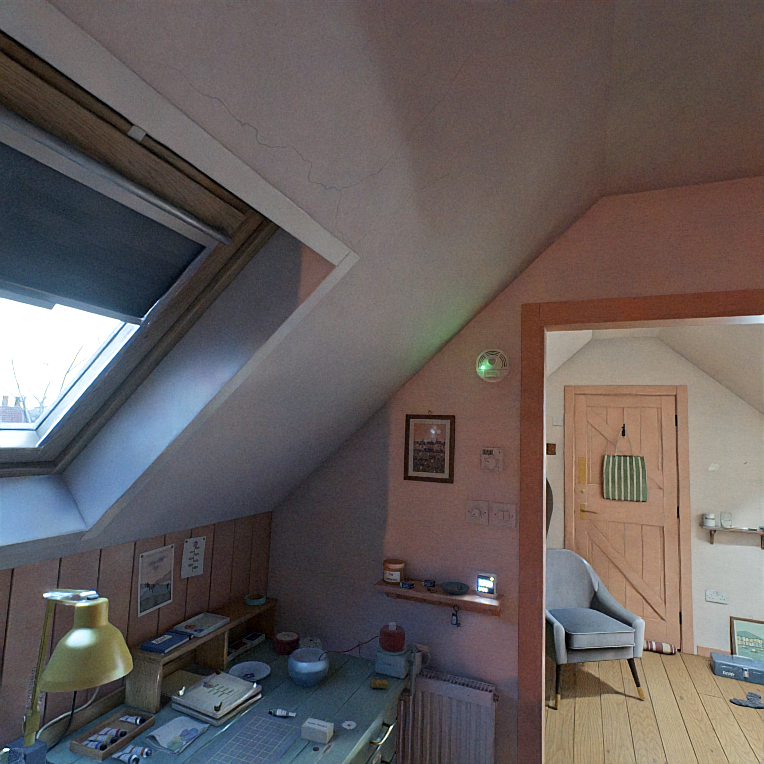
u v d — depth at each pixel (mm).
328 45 702
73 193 853
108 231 948
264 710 1490
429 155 1030
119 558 1515
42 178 804
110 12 519
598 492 4270
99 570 1455
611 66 1208
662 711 3033
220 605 1934
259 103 703
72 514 1307
